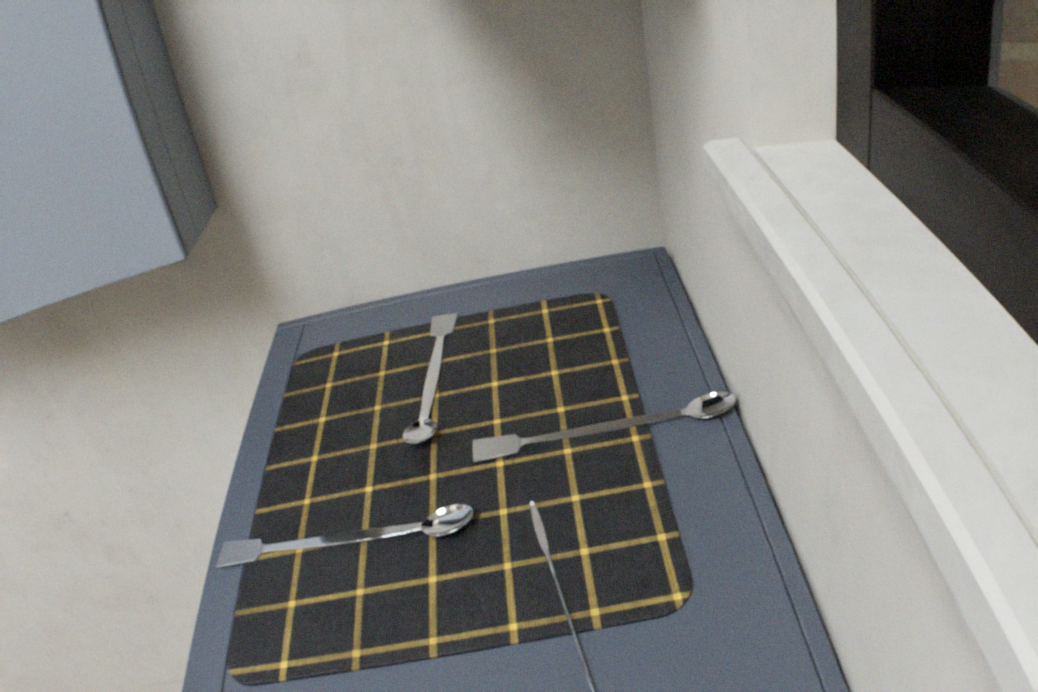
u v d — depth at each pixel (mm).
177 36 547
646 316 660
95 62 456
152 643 1040
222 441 839
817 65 371
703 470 526
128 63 482
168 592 978
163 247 571
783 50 364
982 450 226
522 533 498
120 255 565
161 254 575
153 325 727
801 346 393
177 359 759
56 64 447
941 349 261
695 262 631
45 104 464
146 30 509
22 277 551
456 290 725
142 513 883
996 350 259
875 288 291
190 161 600
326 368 653
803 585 452
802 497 447
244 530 526
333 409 610
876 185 357
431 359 641
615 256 739
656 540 484
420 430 577
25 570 905
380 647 445
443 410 594
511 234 744
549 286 711
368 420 595
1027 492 212
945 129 297
